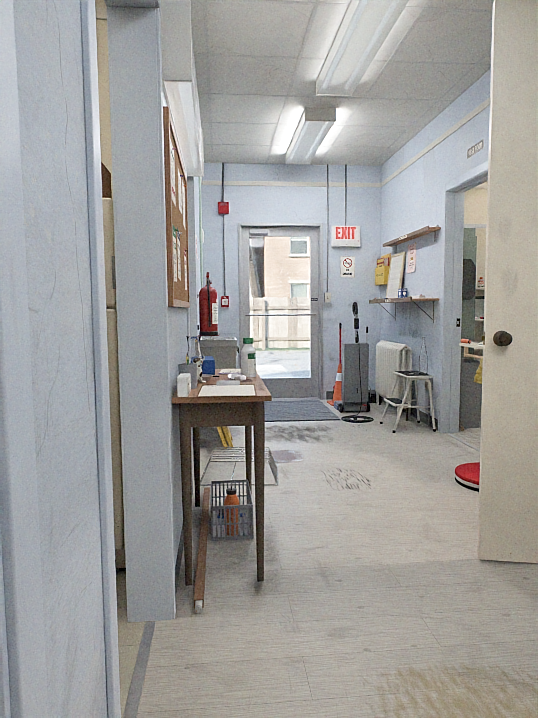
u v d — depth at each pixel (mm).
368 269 6075
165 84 1762
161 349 1721
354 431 4545
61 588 596
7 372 424
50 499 564
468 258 4936
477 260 6185
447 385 4422
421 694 1446
